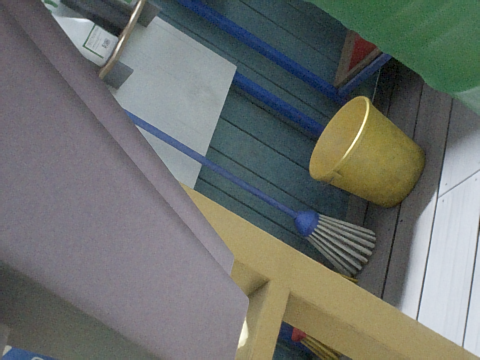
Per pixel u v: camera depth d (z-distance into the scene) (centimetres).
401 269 298.4
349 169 312.3
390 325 76.7
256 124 348.2
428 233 295.9
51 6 315.3
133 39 326.3
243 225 73.8
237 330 5.3
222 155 334.4
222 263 5.3
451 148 311.1
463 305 260.5
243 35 352.6
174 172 310.7
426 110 340.6
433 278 280.5
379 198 321.0
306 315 75.0
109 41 307.2
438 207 299.1
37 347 5.4
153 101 319.0
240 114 346.6
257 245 73.6
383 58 345.5
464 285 265.1
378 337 75.5
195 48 338.2
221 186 328.3
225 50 356.6
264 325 70.8
